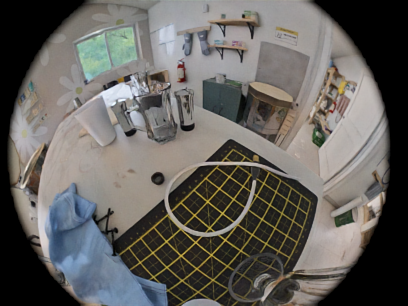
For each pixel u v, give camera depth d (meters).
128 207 0.138
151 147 0.213
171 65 1.582
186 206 0.141
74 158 0.200
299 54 0.468
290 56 0.545
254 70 0.908
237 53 0.879
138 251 0.097
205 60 1.179
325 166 1.126
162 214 0.133
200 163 0.178
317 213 0.109
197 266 0.090
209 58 1.125
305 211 0.116
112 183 0.162
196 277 0.080
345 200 0.626
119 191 0.153
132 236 0.110
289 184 0.151
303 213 0.115
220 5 0.472
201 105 1.803
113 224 0.118
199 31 0.869
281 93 0.741
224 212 0.134
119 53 1.213
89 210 0.118
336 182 0.744
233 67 1.036
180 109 0.198
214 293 0.063
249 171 0.172
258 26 0.498
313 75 0.504
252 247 0.101
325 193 0.928
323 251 0.477
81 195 0.139
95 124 0.168
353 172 0.475
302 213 0.116
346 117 0.708
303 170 0.167
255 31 0.572
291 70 0.634
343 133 0.790
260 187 0.153
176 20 0.849
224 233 0.117
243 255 0.095
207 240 0.112
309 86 0.602
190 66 1.387
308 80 0.575
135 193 0.153
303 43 0.364
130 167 0.184
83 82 0.969
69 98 0.891
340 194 0.704
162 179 0.159
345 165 0.642
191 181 0.164
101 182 0.161
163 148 0.210
